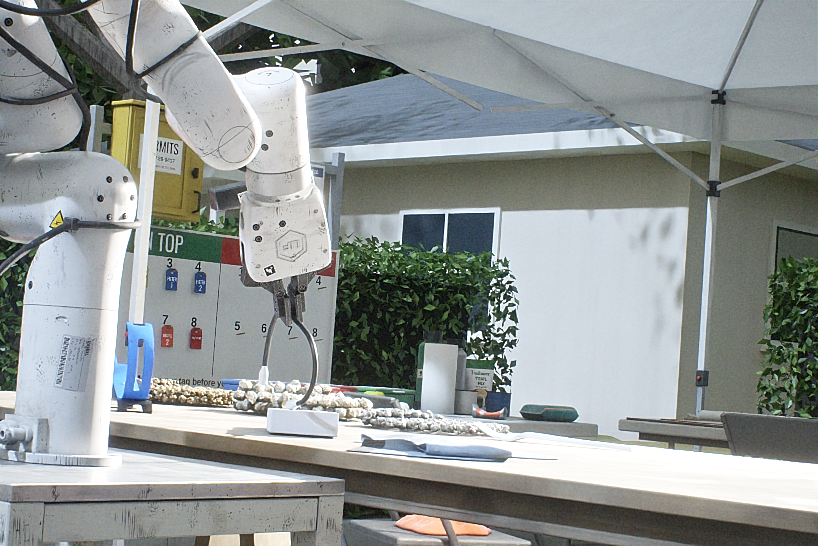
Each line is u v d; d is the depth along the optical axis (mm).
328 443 1783
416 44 5740
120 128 5993
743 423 5350
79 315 1579
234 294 6445
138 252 4841
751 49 6677
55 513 1361
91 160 1591
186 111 1665
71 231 1575
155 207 6033
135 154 5965
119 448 1970
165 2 1655
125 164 5949
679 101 6805
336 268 6839
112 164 1599
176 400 2644
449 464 1553
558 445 2144
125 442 1962
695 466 1839
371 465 1620
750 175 6866
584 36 6234
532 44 6196
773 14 6375
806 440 5159
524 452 1891
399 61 5637
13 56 1511
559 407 5306
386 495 1637
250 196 1837
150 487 1440
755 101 6901
